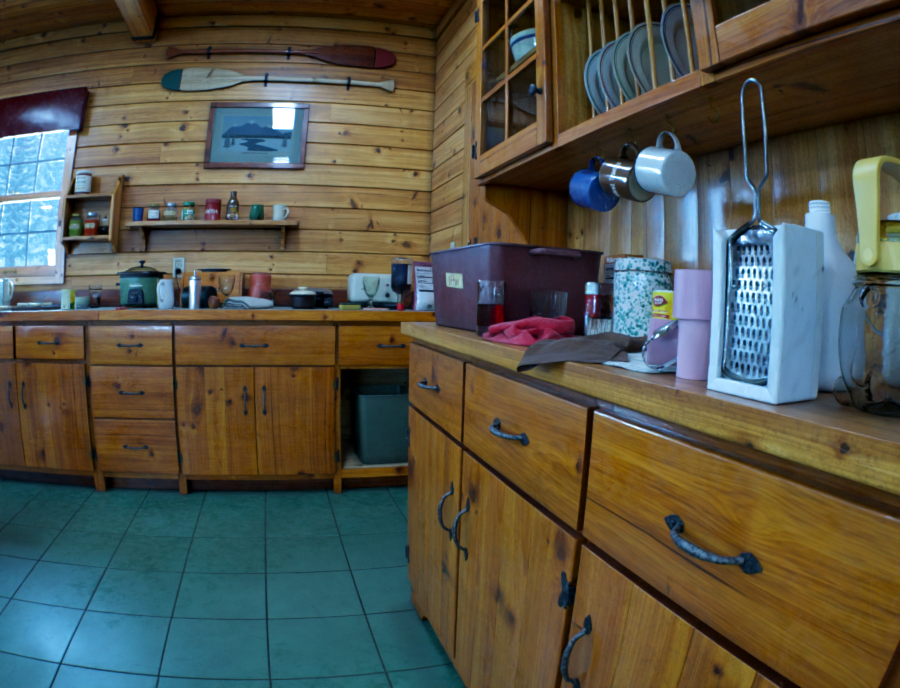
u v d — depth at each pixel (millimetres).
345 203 3155
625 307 1086
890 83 514
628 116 895
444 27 3020
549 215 1695
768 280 424
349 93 3092
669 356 622
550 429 775
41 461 2158
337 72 3054
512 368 869
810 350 413
